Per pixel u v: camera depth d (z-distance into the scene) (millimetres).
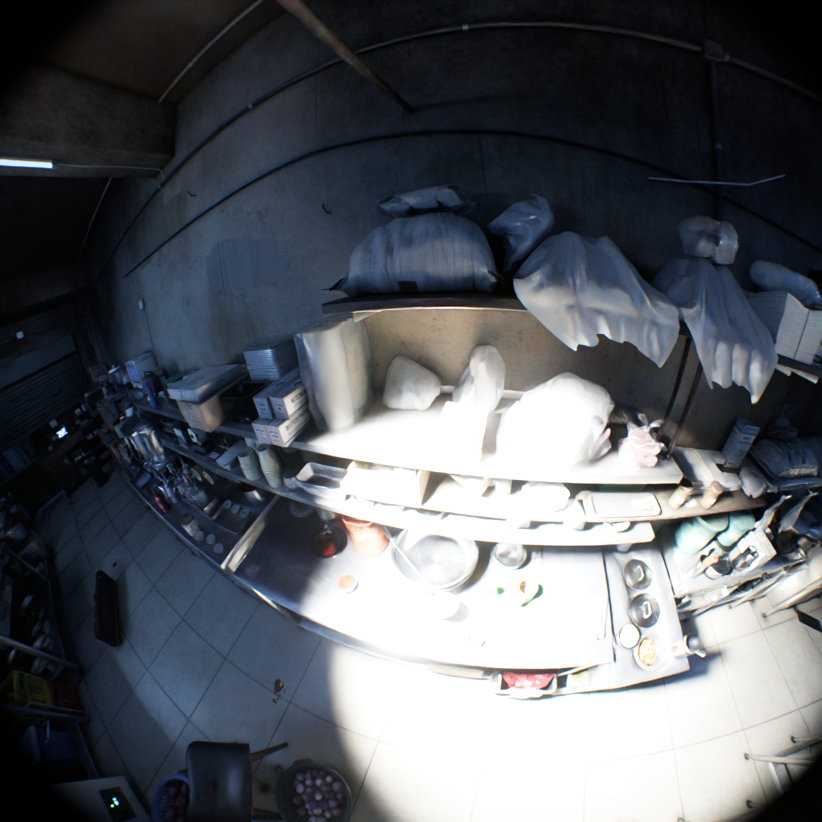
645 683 619
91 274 1315
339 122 522
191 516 1072
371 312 634
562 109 357
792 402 403
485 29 229
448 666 902
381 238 482
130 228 890
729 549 594
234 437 1252
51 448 1590
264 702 765
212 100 428
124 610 925
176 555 1646
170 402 1093
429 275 480
